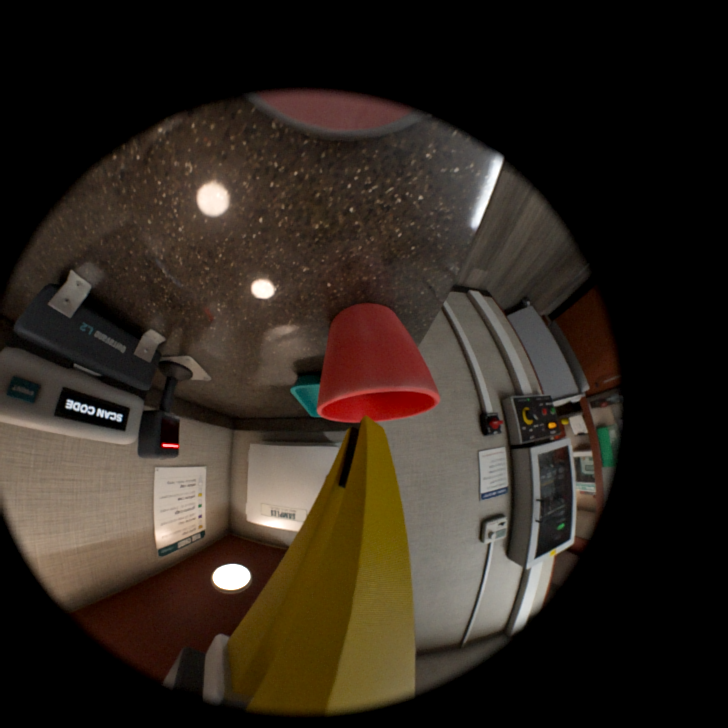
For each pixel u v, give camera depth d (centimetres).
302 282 11.0
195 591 20.9
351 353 10.4
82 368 8.2
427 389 8.1
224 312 13.8
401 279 9.6
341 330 12.3
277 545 51.7
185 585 21.7
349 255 8.5
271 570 35.8
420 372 8.5
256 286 11.3
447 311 61.8
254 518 47.9
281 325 16.2
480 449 43.3
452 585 27.3
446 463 46.7
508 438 39.5
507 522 28.6
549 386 40.4
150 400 33.0
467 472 42.7
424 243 6.3
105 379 10.7
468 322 59.3
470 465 43.0
